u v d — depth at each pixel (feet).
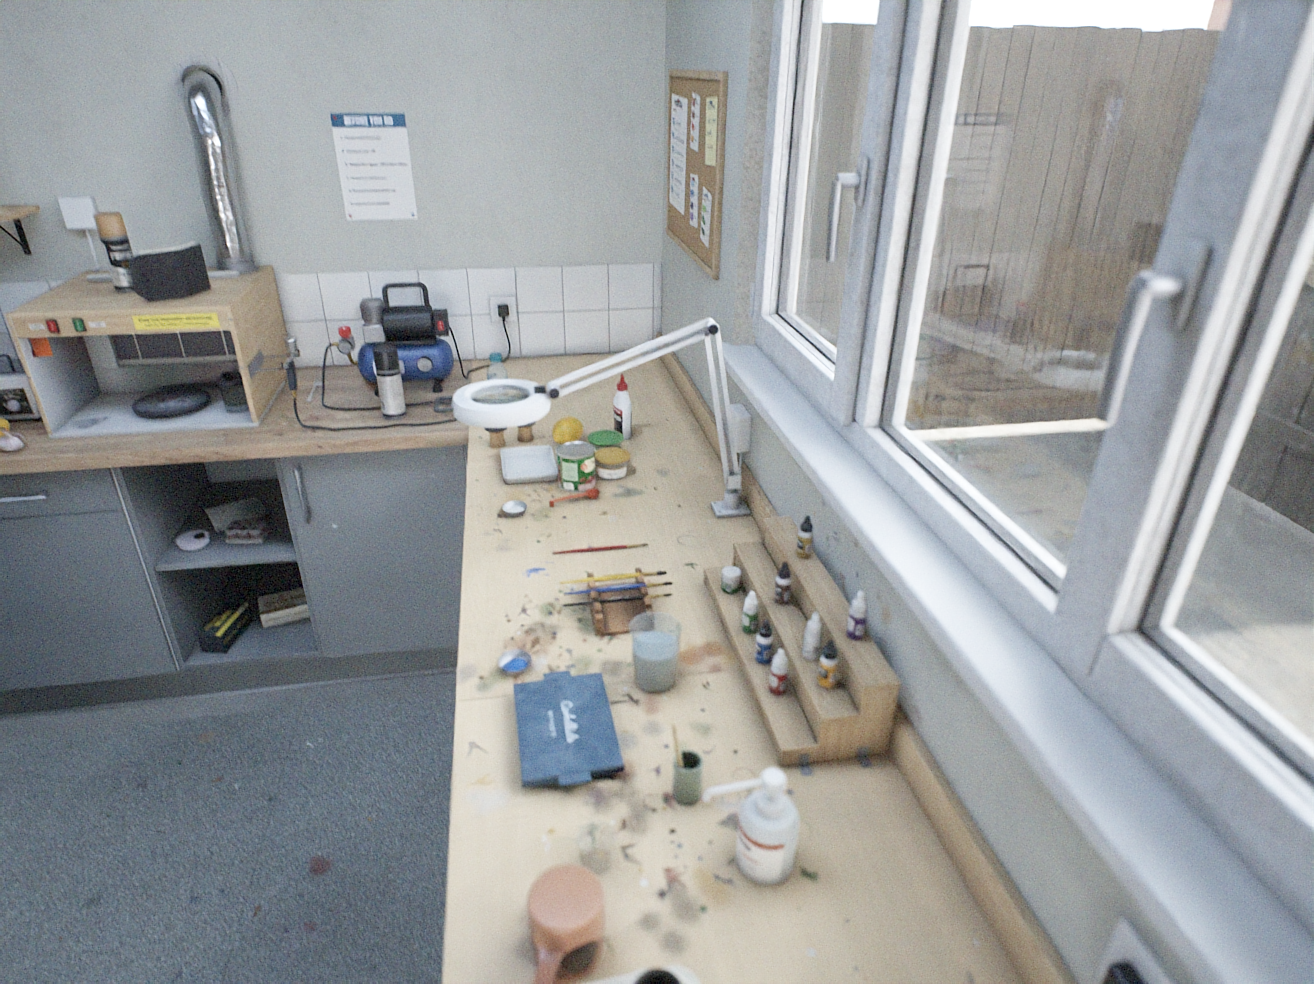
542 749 3.847
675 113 7.618
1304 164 2.005
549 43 7.816
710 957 3.042
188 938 6.185
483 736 4.025
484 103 7.953
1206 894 2.193
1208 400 2.300
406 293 8.619
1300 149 1.997
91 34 7.166
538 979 2.814
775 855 3.222
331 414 7.642
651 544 5.638
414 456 7.479
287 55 7.490
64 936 6.190
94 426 7.243
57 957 6.045
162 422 7.335
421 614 8.274
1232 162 2.067
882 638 4.079
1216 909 2.154
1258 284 2.151
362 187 8.099
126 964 6.003
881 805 3.673
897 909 3.222
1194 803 2.434
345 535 7.722
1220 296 2.150
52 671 7.837
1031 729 2.731
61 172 7.599
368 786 7.491
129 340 7.846
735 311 6.288
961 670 3.096
